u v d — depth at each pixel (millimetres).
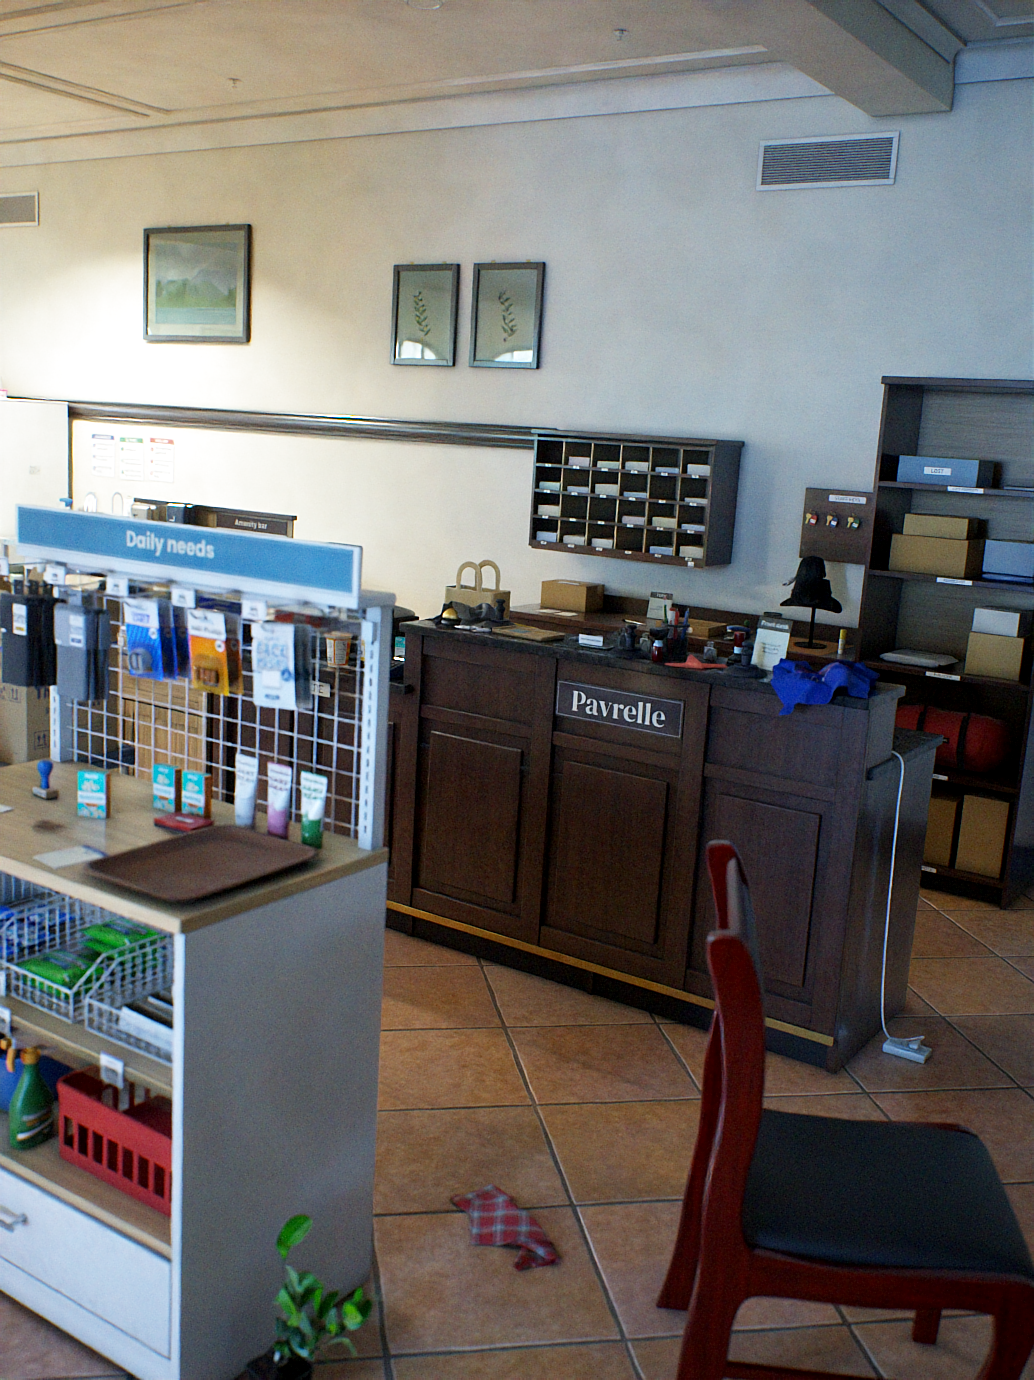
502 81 6093
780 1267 2100
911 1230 2147
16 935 2699
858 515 5650
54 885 2256
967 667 5142
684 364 6026
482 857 4229
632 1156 3207
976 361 5324
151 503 5548
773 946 3704
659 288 6046
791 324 5726
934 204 5337
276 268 7292
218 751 4823
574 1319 2606
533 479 6238
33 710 3067
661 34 5234
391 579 7123
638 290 6105
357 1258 2627
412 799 4346
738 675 3618
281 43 5687
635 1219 2951
